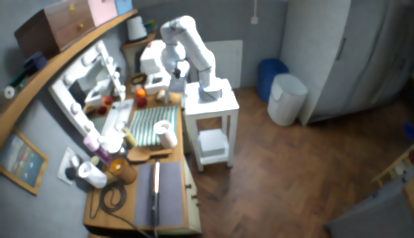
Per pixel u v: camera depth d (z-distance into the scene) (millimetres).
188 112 851
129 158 663
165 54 715
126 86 1134
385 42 883
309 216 1025
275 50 1899
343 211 970
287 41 1685
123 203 536
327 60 1125
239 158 1502
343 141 1497
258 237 983
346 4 692
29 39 216
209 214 1151
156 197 530
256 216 1106
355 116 1755
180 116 873
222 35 1687
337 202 1045
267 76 1755
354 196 1033
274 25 1632
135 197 561
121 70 1151
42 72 217
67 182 447
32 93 191
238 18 1547
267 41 1794
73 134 555
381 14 685
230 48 1811
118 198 554
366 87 1383
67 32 302
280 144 1573
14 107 143
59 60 272
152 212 486
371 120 1667
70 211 415
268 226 1033
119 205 528
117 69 1032
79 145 587
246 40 1764
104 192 568
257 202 1188
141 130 813
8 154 202
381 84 1357
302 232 944
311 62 1359
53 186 371
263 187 1276
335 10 826
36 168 308
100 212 502
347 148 1422
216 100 906
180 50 704
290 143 1569
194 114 844
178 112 894
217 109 854
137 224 481
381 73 1222
